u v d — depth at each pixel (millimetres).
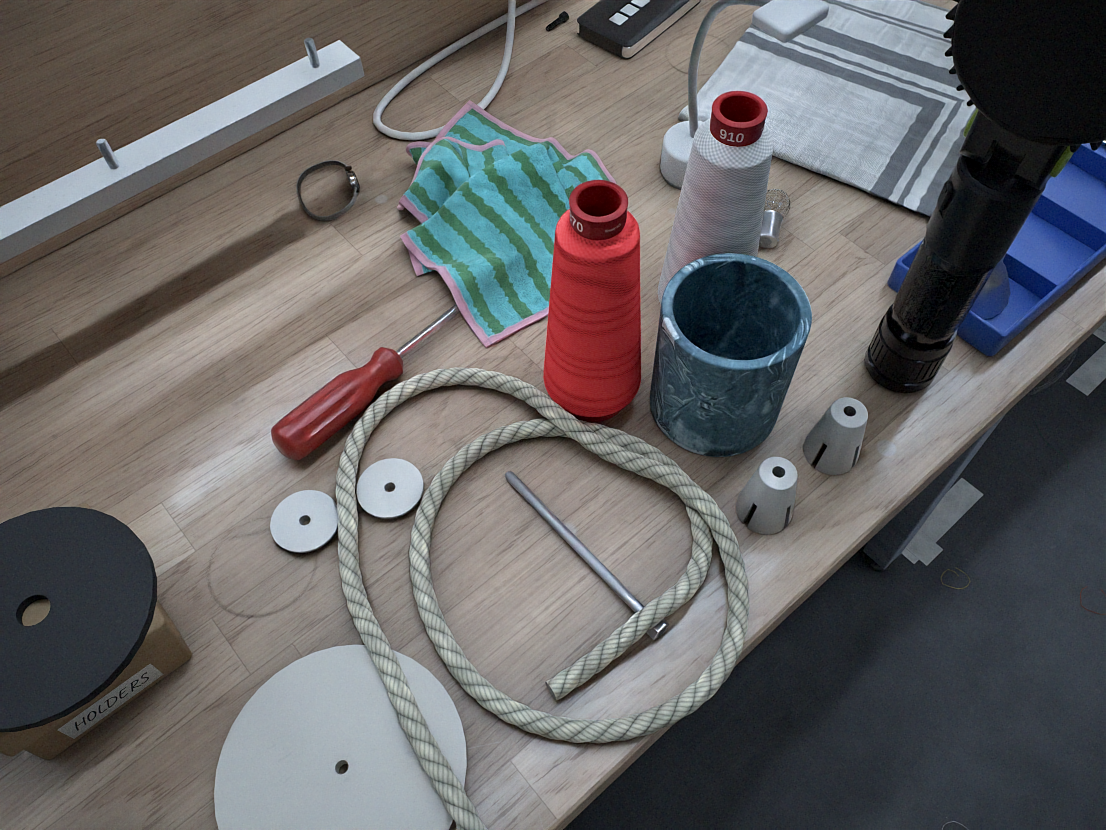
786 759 1233
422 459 566
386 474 553
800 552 529
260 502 552
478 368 602
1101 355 1576
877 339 573
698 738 1249
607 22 771
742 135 481
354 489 548
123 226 675
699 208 520
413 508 548
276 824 448
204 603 519
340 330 621
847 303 626
